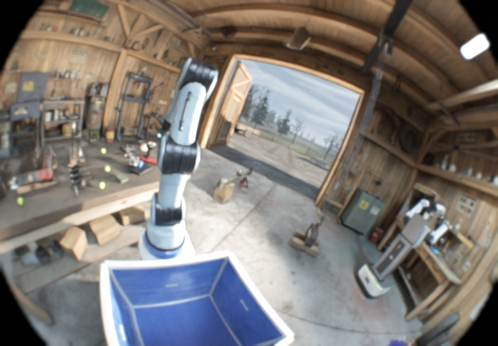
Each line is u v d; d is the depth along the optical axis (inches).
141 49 91.97
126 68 90.99
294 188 167.12
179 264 18.73
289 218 99.37
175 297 23.03
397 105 89.56
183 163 14.94
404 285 47.92
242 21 98.35
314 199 156.31
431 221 48.17
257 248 63.09
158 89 138.51
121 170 25.19
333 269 60.91
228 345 17.64
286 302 39.41
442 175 51.93
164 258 19.32
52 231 7.80
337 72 107.49
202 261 21.28
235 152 227.24
